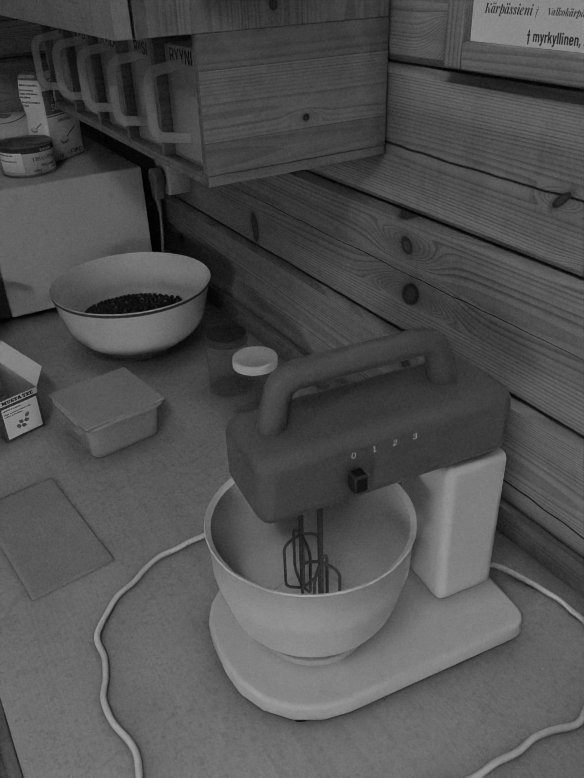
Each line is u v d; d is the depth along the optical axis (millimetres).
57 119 1460
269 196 1175
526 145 700
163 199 1597
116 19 667
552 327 739
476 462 686
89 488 989
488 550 755
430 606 760
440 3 742
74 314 1188
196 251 1518
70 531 912
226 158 779
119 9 664
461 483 685
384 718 680
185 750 660
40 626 788
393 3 801
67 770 647
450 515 703
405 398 643
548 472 805
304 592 764
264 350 1102
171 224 1599
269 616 624
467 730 667
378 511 752
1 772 1591
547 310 738
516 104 696
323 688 680
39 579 842
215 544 705
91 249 1457
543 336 753
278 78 771
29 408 1094
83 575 850
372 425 611
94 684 723
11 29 1687
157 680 724
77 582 841
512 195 733
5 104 1748
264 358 1081
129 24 674
